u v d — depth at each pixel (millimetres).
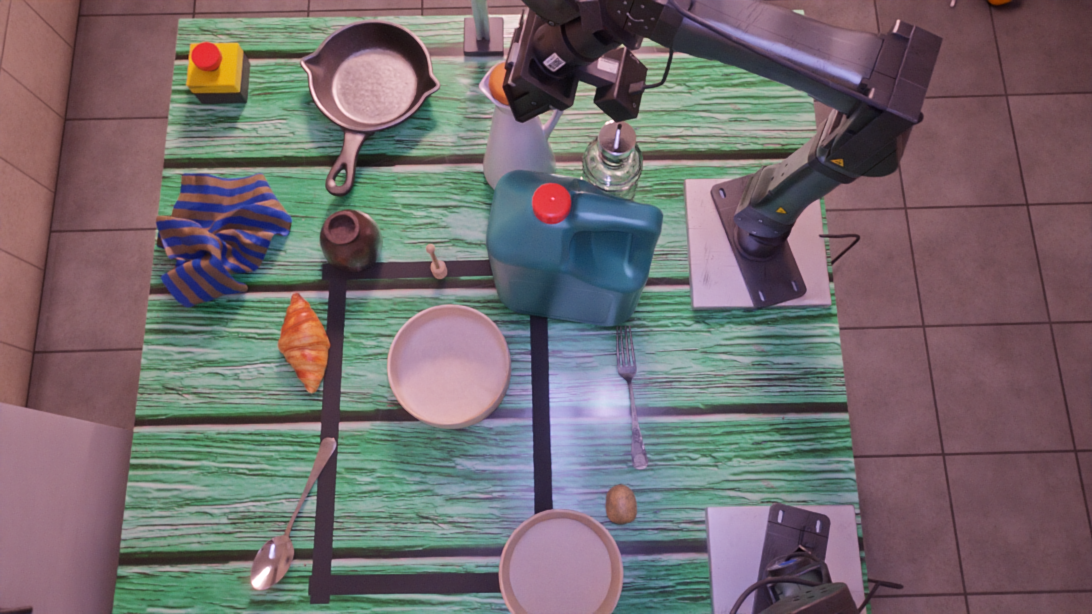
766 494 1078
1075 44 2163
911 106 690
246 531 1064
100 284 1987
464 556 1057
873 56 708
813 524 1043
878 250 2015
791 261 1133
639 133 1212
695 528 1067
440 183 1191
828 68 711
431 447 1093
